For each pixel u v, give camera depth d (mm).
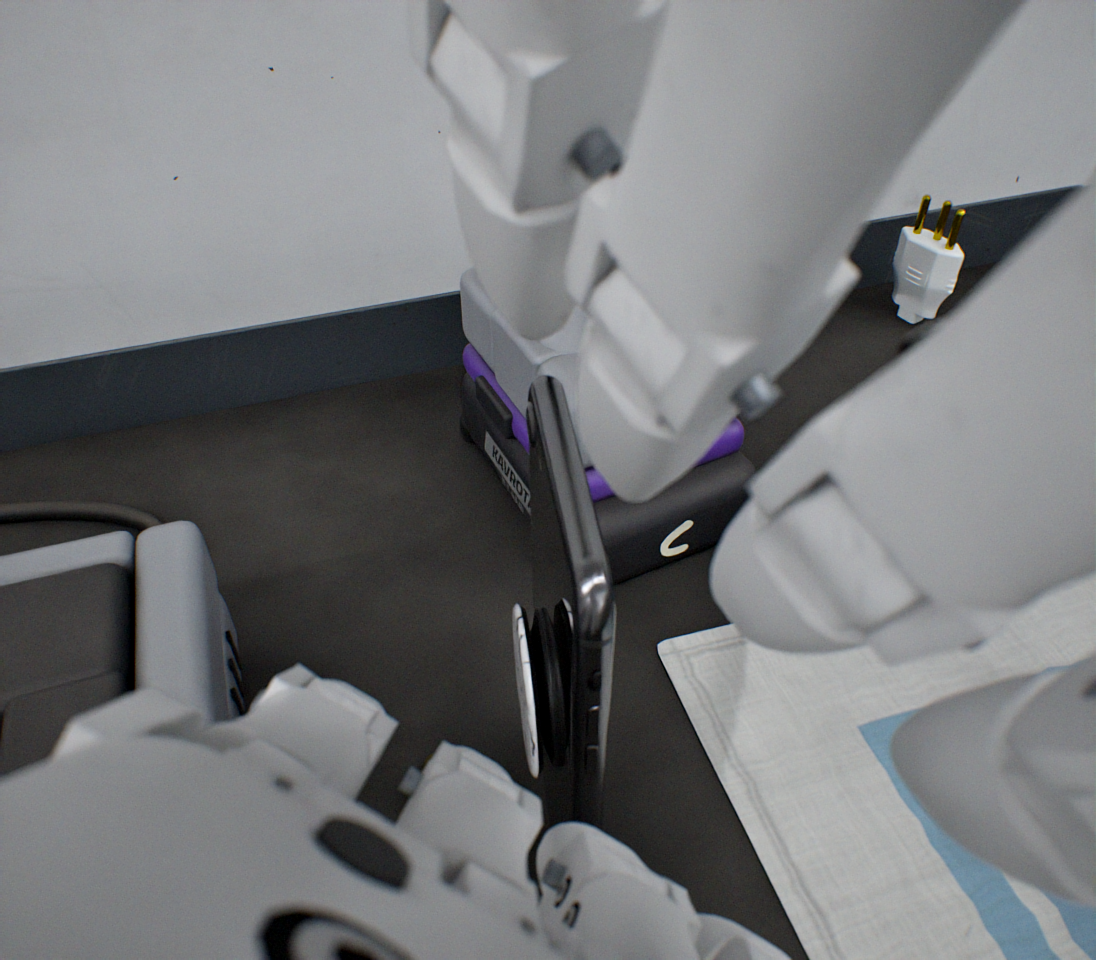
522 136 59
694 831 260
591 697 161
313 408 408
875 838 258
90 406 388
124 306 567
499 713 290
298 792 65
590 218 58
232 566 337
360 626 316
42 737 213
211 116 514
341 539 347
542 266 79
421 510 359
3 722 217
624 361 69
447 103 552
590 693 161
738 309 51
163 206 537
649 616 319
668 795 269
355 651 308
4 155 493
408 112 548
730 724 285
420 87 541
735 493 325
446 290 633
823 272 51
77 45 472
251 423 400
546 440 175
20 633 236
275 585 330
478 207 75
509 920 64
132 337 581
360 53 519
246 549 343
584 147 63
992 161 717
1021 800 55
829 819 262
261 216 559
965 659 304
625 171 52
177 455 384
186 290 573
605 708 166
